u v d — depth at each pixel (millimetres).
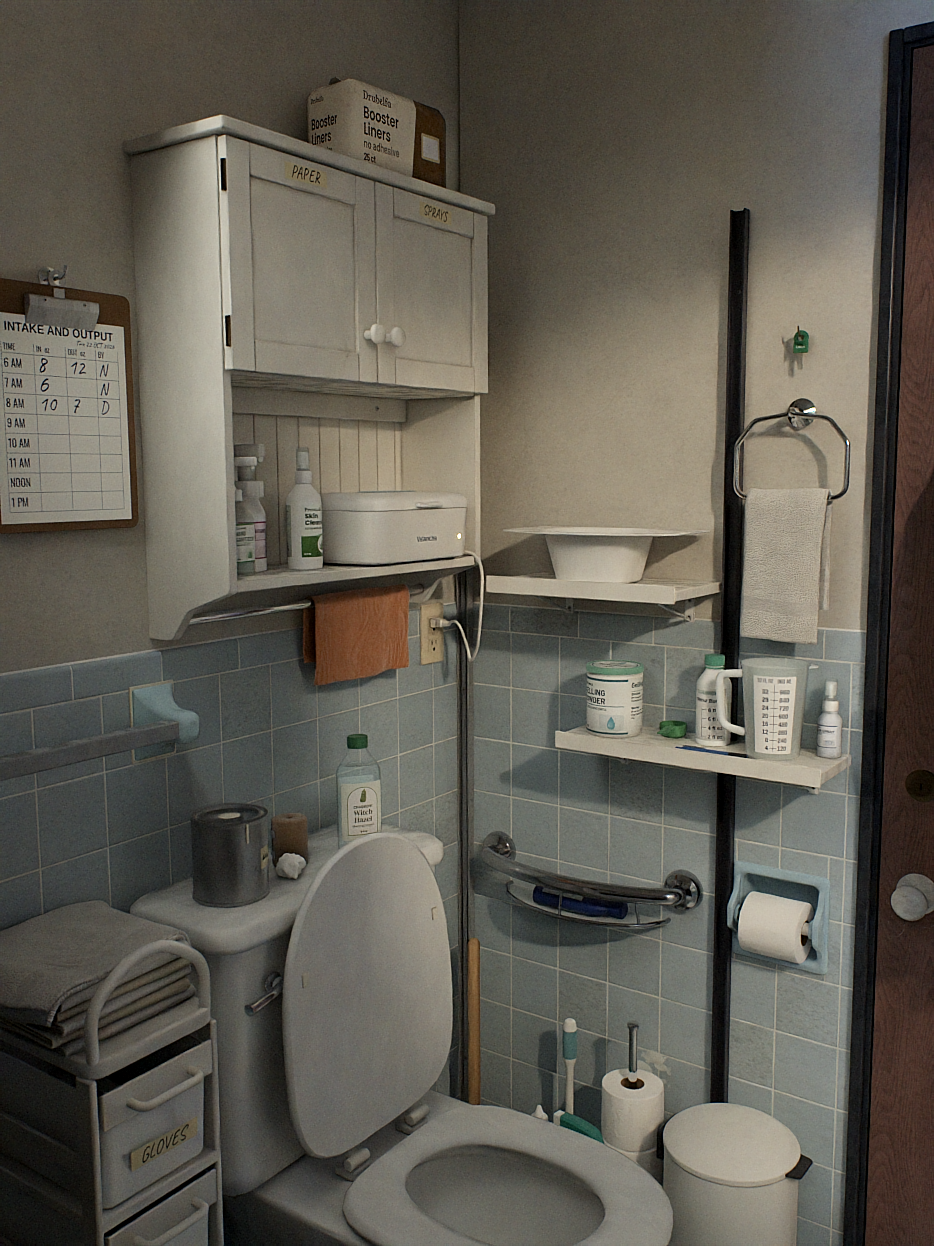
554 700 2193
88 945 1431
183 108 1663
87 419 1540
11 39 1439
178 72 1651
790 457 1884
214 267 1520
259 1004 1540
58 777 1562
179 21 1647
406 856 1776
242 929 1551
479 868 2341
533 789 2243
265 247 1563
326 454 1949
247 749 1847
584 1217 1693
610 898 2051
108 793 1631
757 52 1847
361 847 1691
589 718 2018
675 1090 2129
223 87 1720
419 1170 1762
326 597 1897
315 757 1979
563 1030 2168
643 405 2027
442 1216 1755
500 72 2125
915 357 1751
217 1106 1462
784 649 1919
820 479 1860
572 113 2049
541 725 2217
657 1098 2037
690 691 2027
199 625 1754
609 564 1908
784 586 1836
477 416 2013
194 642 1748
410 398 2062
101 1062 1310
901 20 1718
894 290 1759
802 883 1935
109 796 1633
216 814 1659
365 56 1969
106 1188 1339
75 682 1574
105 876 1637
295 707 1930
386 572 1842
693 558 2003
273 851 1777
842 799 1888
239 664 1821
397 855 1758
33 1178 1410
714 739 1921
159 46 1621
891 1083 1890
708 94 1901
